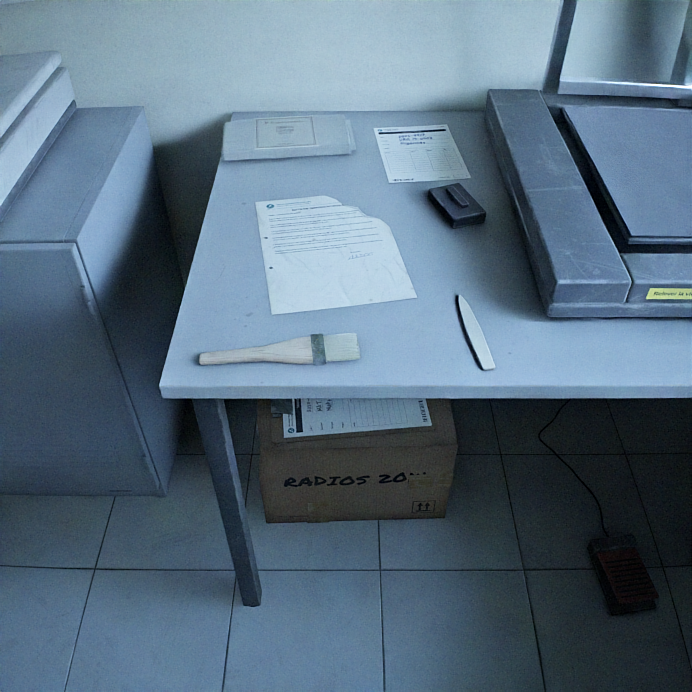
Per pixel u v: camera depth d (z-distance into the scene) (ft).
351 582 4.583
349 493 4.648
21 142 3.665
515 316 3.060
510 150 3.672
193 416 5.648
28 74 3.883
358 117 4.501
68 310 3.659
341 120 4.319
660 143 3.645
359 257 3.389
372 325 3.027
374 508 4.797
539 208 3.248
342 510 4.805
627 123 3.812
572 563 4.661
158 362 4.866
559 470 5.223
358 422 4.418
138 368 4.407
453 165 4.031
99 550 4.777
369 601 4.485
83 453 4.559
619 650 4.208
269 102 4.609
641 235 3.016
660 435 5.452
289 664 4.196
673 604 4.422
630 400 5.727
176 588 4.566
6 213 3.526
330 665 4.189
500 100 4.110
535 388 2.765
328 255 3.404
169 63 4.419
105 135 4.219
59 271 3.470
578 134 3.709
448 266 3.332
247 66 4.435
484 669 4.155
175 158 4.912
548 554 4.714
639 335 2.962
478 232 3.537
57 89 4.115
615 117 3.866
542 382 2.767
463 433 5.489
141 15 4.193
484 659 4.200
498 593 4.515
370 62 4.410
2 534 4.858
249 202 3.766
